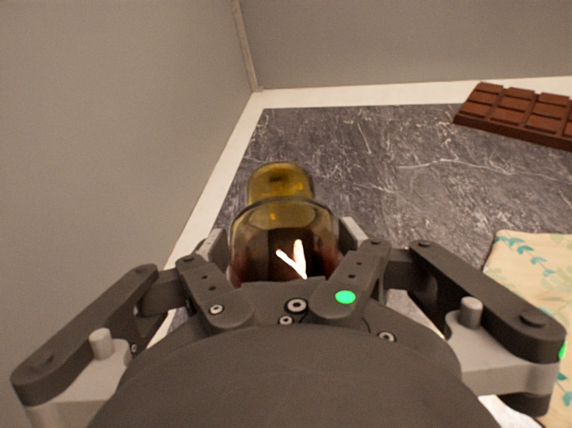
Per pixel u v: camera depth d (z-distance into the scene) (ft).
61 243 1.179
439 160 2.089
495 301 0.249
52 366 0.223
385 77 2.843
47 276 1.131
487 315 0.244
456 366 0.200
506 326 0.224
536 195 1.769
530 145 2.047
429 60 2.640
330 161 2.266
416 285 0.372
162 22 1.692
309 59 2.854
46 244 1.120
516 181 1.861
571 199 1.713
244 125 2.810
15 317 1.030
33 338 1.095
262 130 2.697
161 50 1.699
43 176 1.093
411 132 2.343
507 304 0.244
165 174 1.808
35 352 0.240
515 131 2.075
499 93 2.323
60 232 1.172
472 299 0.255
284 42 2.772
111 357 0.259
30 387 0.211
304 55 2.832
